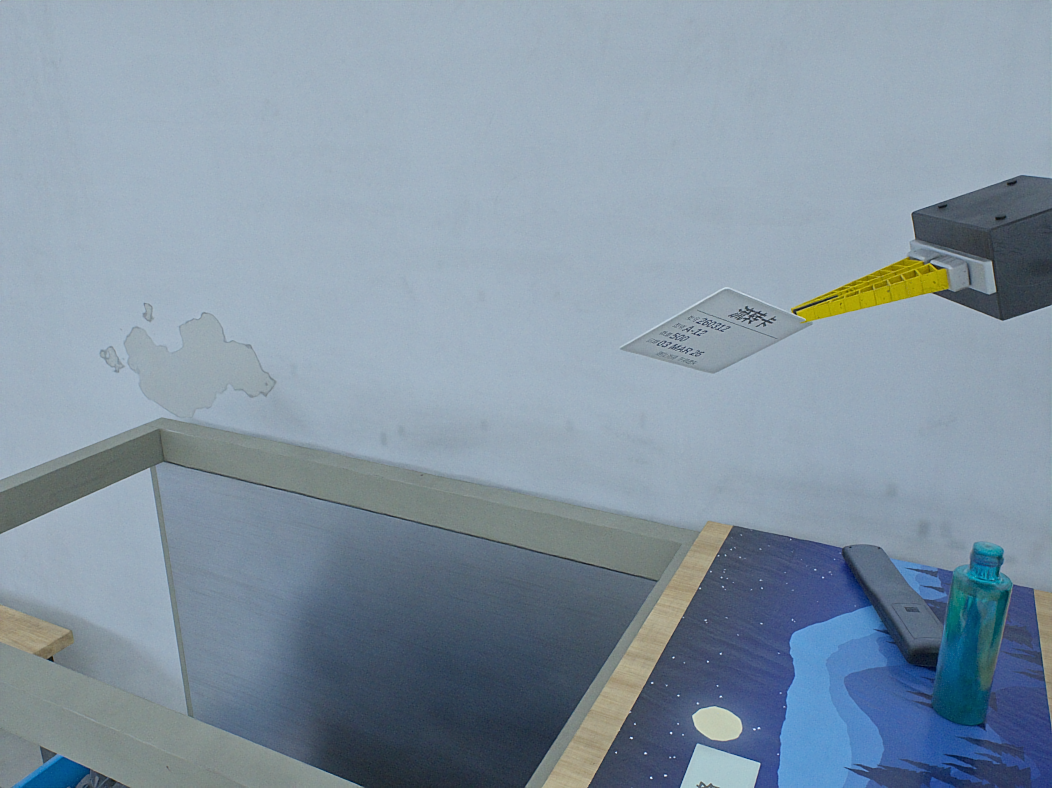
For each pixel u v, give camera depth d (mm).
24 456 1739
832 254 935
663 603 888
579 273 1075
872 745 694
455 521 1195
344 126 1166
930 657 779
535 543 1144
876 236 910
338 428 1337
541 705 1220
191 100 1272
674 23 937
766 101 919
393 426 1285
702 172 971
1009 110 826
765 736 703
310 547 1338
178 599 1531
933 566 987
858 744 694
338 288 1254
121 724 748
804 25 882
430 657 1292
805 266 951
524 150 1059
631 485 1132
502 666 1232
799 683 765
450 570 1222
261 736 1540
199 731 738
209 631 1518
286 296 1304
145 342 1476
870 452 980
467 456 1240
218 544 1436
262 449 1330
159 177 1347
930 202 878
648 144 989
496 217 1104
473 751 1310
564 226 1065
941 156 862
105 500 1663
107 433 1598
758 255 970
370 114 1143
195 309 1399
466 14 1041
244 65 1211
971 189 859
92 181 1416
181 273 1389
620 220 1030
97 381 1566
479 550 1187
